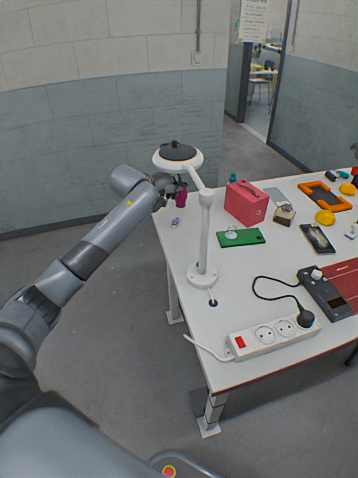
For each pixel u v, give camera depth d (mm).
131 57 1547
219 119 1984
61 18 1298
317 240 848
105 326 1522
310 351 579
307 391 1227
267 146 3469
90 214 2208
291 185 1128
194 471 815
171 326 1520
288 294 701
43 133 1686
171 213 983
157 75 1661
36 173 1847
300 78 2613
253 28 1606
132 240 2086
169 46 1563
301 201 1035
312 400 1192
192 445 1070
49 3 1224
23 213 2017
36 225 2122
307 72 2493
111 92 1650
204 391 1218
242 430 1111
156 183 694
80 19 1331
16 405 159
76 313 1588
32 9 1214
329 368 1307
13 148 1684
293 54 2609
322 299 651
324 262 786
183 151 731
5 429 134
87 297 1678
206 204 560
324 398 1195
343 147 2305
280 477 956
